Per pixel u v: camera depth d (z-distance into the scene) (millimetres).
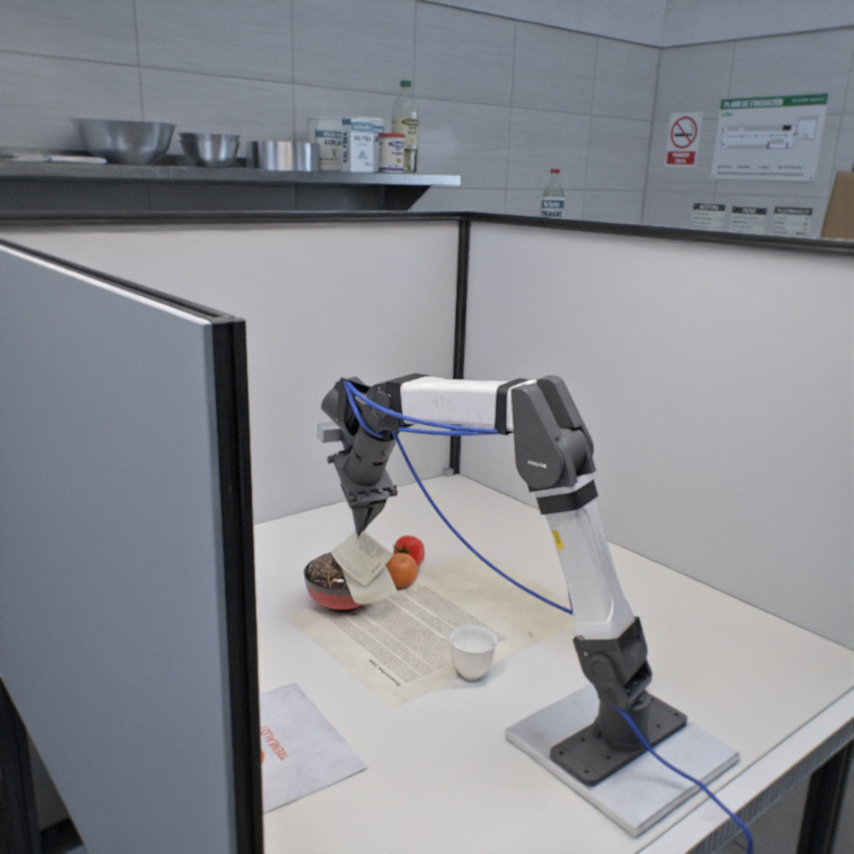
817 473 1283
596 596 988
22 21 1899
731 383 1373
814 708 1142
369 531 1653
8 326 772
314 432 1706
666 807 937
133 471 553
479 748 1040
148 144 1904
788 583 1353
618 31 3181
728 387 1379
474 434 1028
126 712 668
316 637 1274
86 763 817
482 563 1531
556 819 930
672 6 3302
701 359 1410
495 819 928
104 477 609
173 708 569
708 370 1403
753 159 3161
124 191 2135
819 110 2949
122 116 2087
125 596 617
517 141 2993
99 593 674
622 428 1569
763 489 1360
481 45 2777
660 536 1541
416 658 1226
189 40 2150
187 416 461
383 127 2451
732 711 1129
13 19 1887
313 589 1313
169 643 553
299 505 1729
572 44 3053
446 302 1845
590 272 1568
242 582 485
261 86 2307
